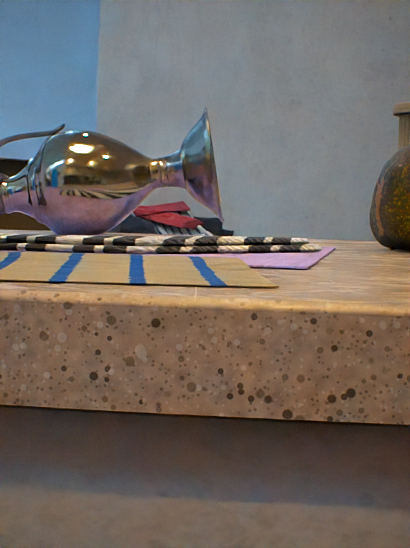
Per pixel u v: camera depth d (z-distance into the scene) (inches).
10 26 175.32
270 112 133.40
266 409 18.55
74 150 37.47
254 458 19.41
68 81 174.69
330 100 132.57
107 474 19.71
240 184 134.18
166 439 19.56
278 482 19.38
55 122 175.20
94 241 31.68
